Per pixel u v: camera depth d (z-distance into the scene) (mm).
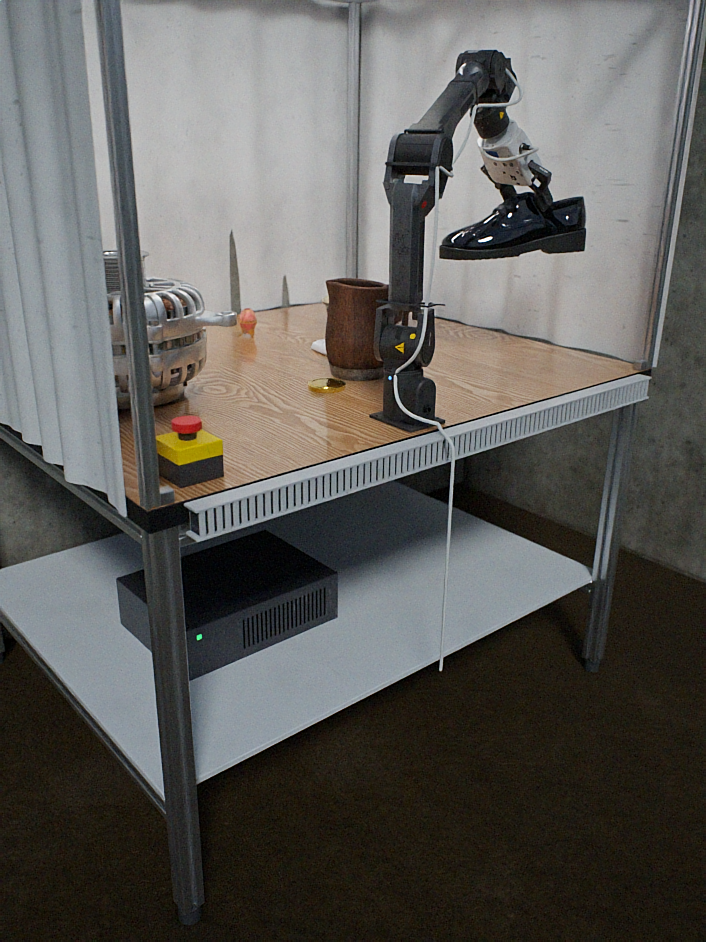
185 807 1262
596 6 1647
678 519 2394
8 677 1928
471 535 2096
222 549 1781
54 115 947
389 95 2134
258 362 1724
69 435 1101
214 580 1658
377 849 1480
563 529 2686
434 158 1238
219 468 1143
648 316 1680
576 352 1838
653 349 1703
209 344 1863
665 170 1624
